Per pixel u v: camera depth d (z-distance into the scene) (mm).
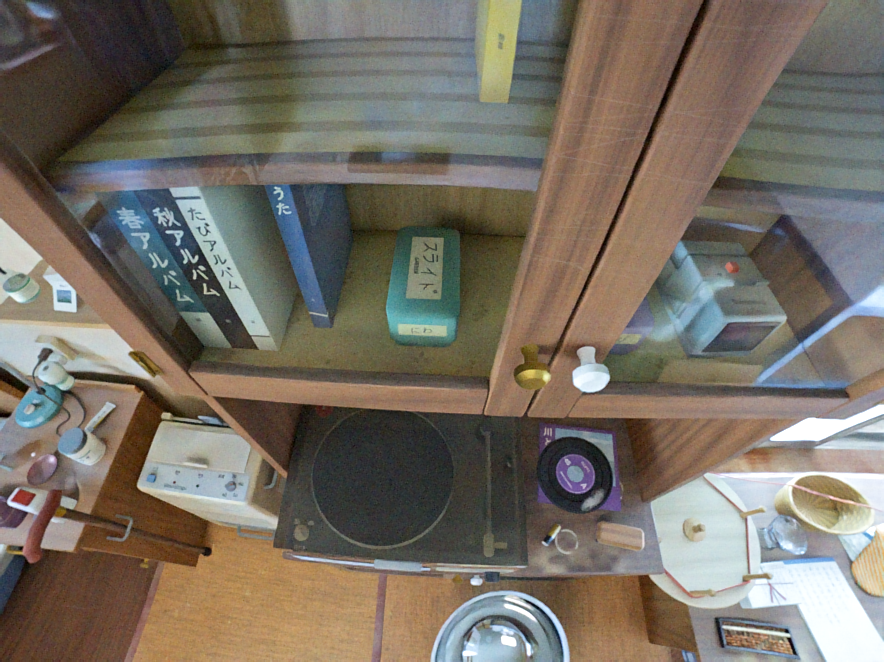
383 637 1206
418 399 393
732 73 141
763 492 1145
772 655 901
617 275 240
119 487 962
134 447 1026
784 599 934
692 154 171
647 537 779
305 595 1277
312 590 1288
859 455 1548
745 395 367
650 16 129
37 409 987
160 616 1211
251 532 1396
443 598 1281
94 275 263
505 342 307
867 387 349
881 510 1021
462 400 390
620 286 248
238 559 1337
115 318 308
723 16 126
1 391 1098
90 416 1008
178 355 367
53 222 223
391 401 401
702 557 975
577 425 934
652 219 204
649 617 1199
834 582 987
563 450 890
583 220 209
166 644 1165
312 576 1315
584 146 174
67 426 988
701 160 173
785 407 381
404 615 1248
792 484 1070
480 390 375
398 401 400
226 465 970
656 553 759
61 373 945
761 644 915
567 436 912
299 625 1220
